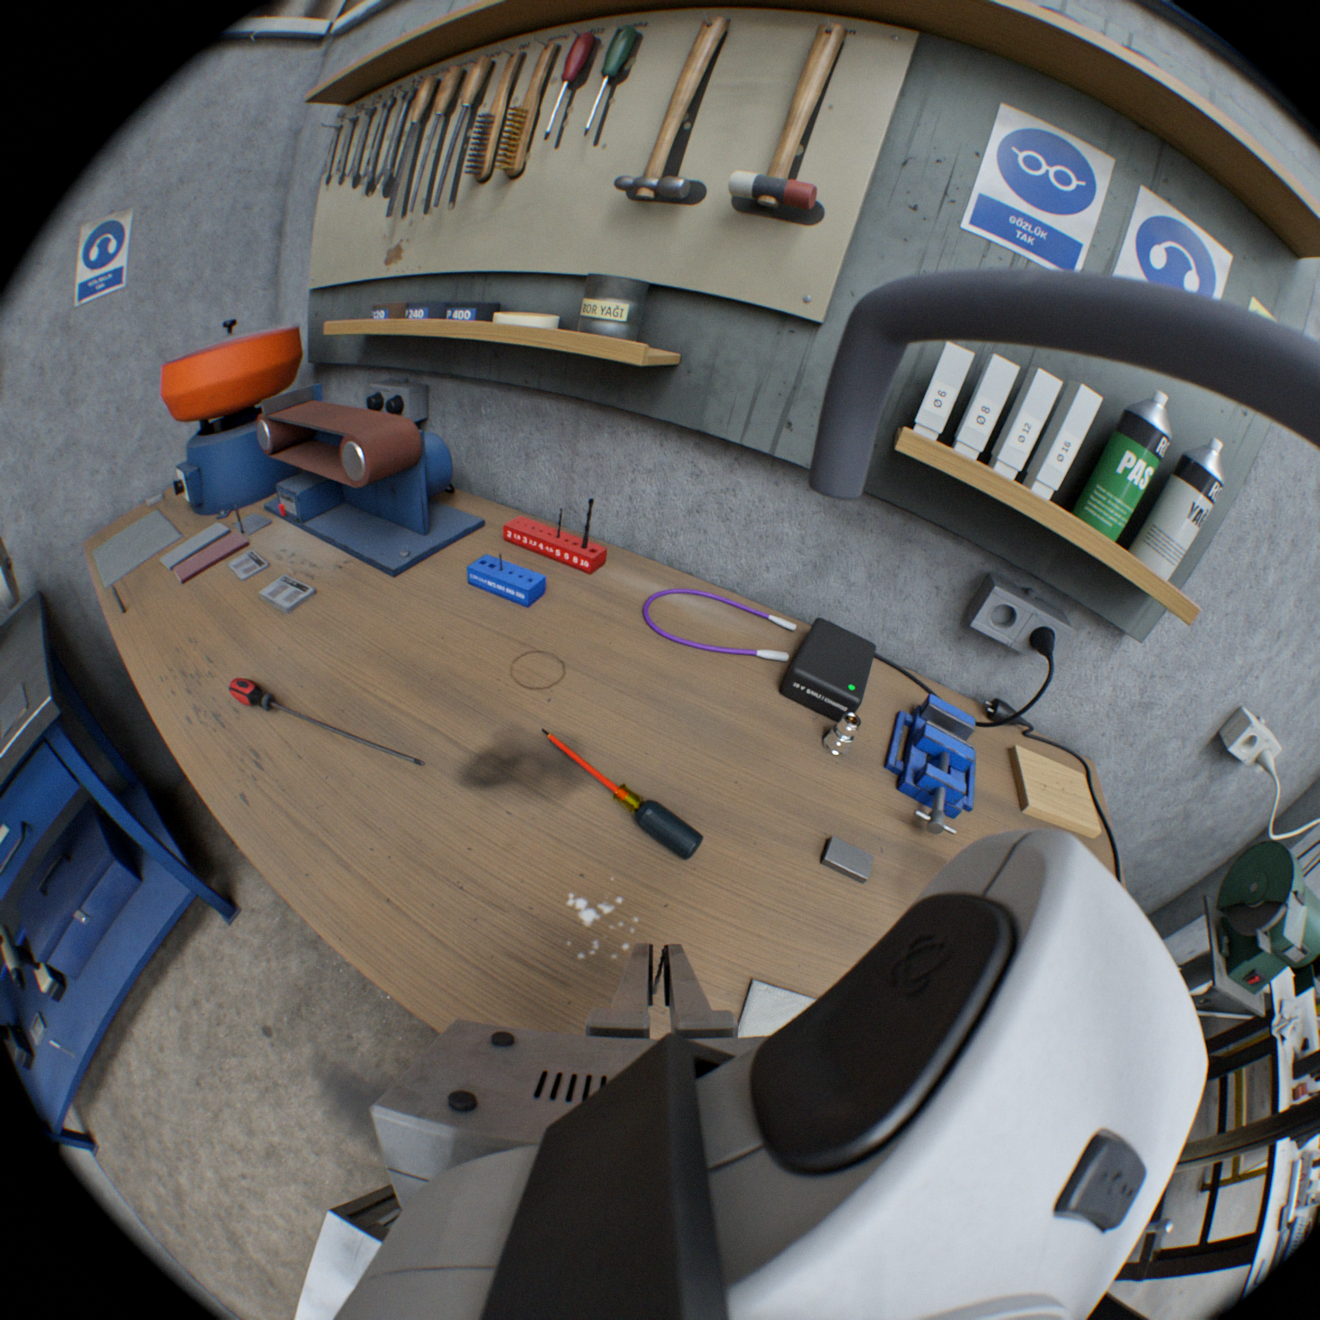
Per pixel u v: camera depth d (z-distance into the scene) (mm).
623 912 366
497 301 557
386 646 501
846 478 55
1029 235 312
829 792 516
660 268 467
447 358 639
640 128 338
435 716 453
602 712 521
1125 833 769
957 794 505
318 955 803
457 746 436
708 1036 114
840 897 422
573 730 492
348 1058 658
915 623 704
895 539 641
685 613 697
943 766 535
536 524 732
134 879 502
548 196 422
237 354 436
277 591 497
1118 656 595
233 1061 486
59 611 371
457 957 296
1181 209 183
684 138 341
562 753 467
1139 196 205
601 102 313
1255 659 472
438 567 637
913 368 469
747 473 659
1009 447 430
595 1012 118
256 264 521
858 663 626
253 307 601
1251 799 588
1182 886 782
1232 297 216
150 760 763
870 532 648
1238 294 208
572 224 447
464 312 500
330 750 382
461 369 646
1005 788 590
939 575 647
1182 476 352
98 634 519
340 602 530
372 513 677
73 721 456
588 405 667
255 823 298
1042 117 193
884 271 408
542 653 563
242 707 370
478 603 601
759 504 682
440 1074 71
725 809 468
